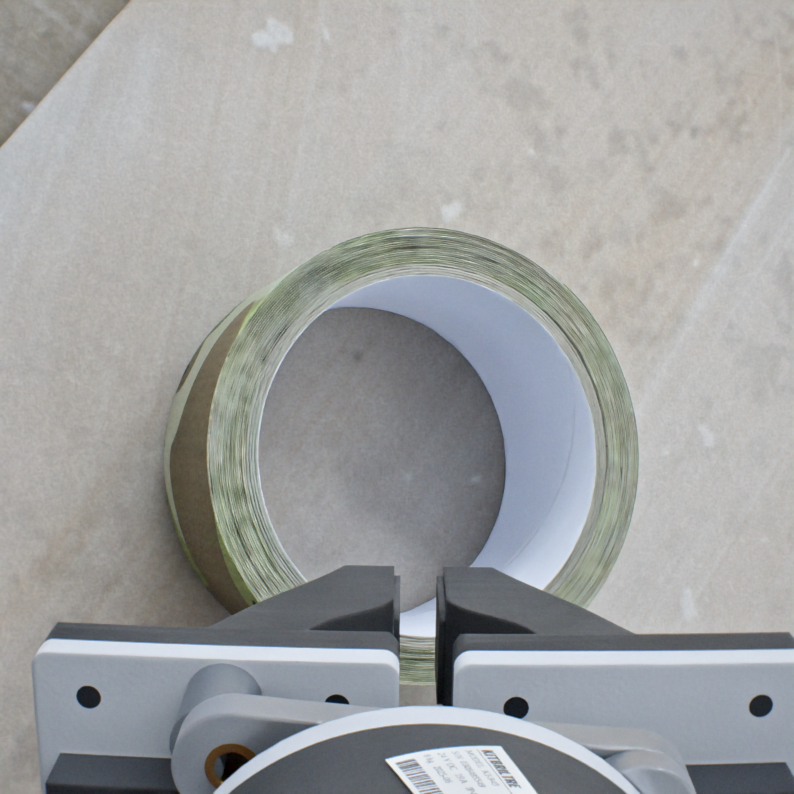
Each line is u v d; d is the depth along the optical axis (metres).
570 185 0.391
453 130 0.381
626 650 0.166
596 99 0.396
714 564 0.396
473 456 0.375
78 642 0.165
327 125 0.369
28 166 0.343
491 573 0.234
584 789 0.129
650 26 0.404
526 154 0.387
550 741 0.136
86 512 0.341
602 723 0.163
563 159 0.391
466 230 0.380
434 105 0.380
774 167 0.414
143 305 0.350
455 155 0.380
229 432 0.301
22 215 0.342
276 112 0.365
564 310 0.329
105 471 0.344
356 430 0.365
